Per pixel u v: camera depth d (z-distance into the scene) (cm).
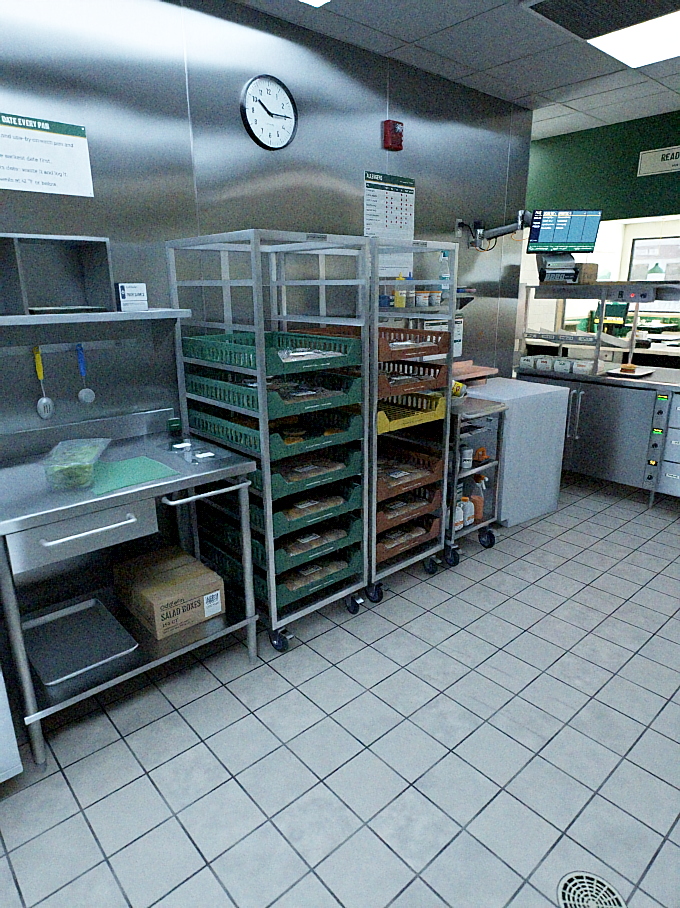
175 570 238.3
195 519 279.1
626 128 431.0
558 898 148.3
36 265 215.4
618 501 418.1
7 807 175.4
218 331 272.7
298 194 286.7
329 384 260.9
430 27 271.5
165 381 260.0
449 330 277.8
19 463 214.3
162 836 165.8
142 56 225.4
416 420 274.8
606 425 408.0
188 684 229.0
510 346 444.5
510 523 373.5
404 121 323.7
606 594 293.1
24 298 190.5
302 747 197.4
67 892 150.7
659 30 274.4
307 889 151.0
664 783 182.2
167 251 243.5
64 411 233.4
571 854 159.8
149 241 242.2
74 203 220.1
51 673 199.4
